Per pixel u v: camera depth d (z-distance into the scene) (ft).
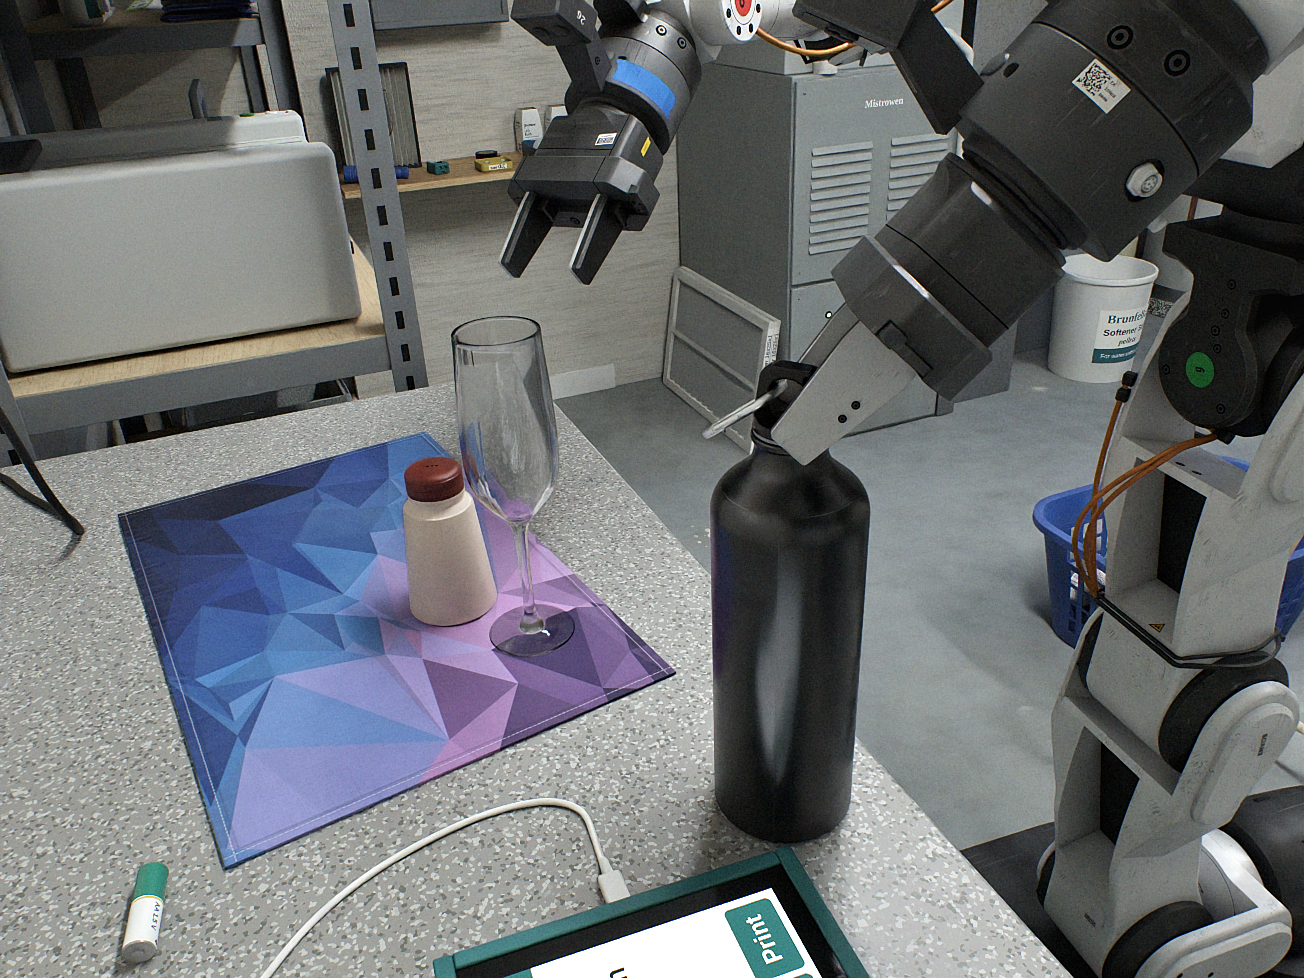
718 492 1.508
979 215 1.205
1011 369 11.191
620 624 2.264
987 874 4.527
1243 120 1.183
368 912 1.617
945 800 5.663
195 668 2.185
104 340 3.425
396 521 2.720
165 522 2.767
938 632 7.028
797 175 8.366
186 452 3.182
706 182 9.833
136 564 2.577
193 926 1.607
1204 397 2.769
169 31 5.579
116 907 1.645
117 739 2.005
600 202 2.336
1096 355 10.609
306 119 8.858
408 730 1.982
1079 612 6.594
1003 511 8.458
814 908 1.548
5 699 2.131
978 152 1.266
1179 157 1.180
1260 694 3.020
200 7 5.734
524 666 2.145
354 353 3.613
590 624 2.269
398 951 1.551
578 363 10.930
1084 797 3.723
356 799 1.824
